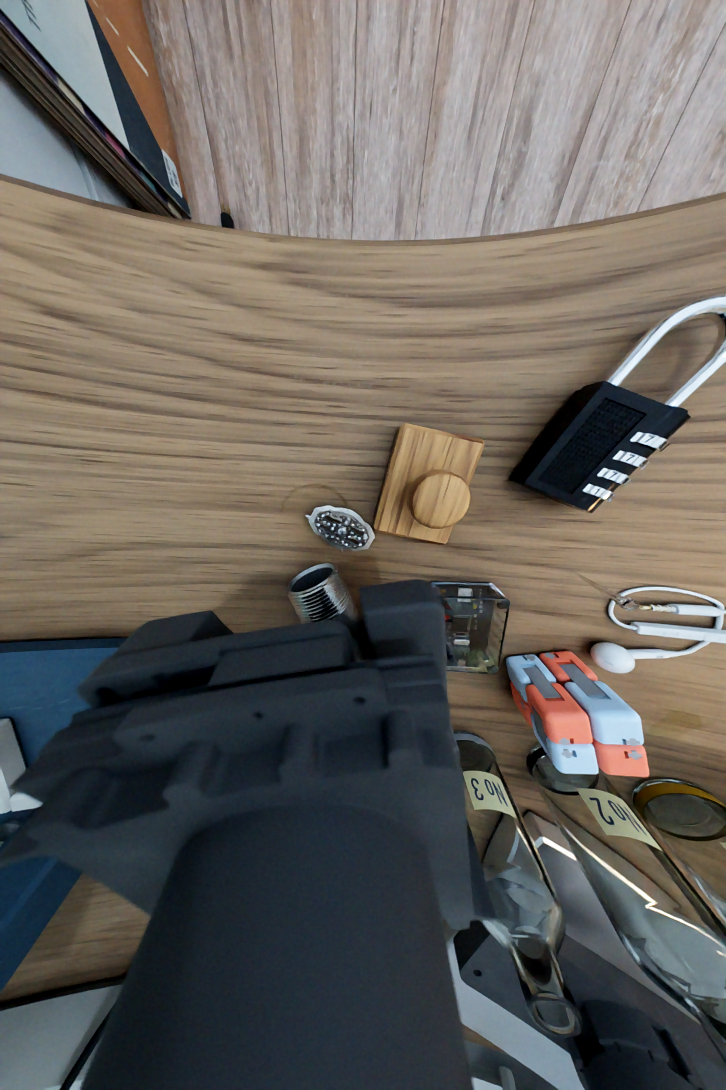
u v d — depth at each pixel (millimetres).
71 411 146
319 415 141
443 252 119
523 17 733
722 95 767
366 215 810
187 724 53
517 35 738
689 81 760
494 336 128
